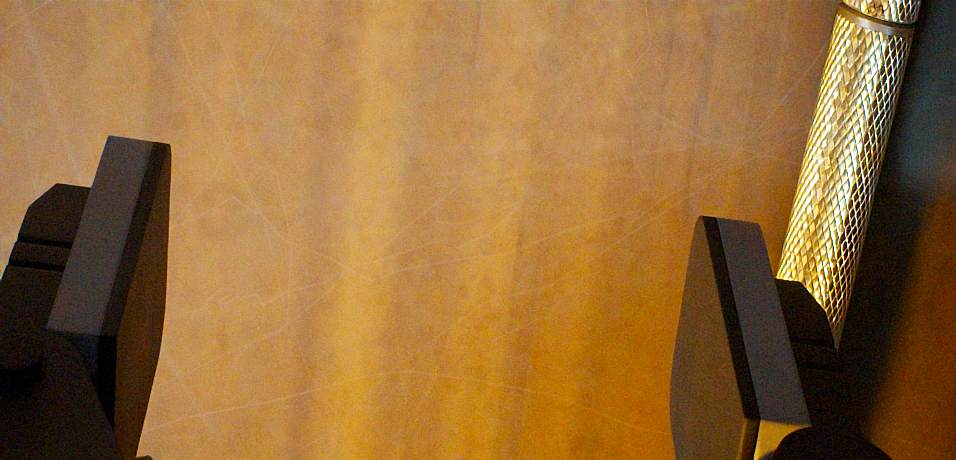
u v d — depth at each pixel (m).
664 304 0.313
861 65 0.289
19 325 0.178
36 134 0.311
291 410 0.321
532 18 0.302
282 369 0.319
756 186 0.307
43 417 0.158
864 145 0.292
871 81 0.289
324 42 0.305
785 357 0.184
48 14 0.306
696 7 0.300
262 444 0.322
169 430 0.323
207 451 0.323
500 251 0.312
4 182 0.313
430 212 0.311
